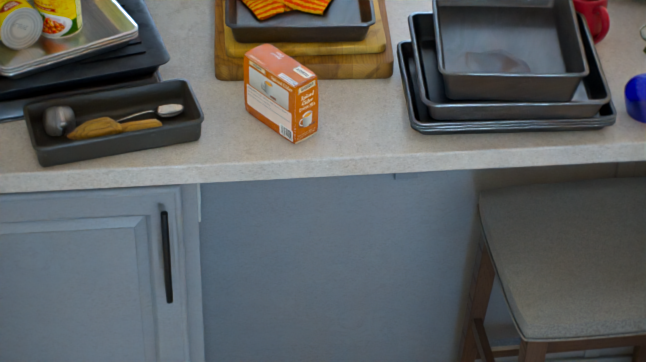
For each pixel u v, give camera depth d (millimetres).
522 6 2542
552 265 2583
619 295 2528
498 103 2323
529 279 2555
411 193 2840
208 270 2911
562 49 2437
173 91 2433
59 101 2378
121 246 2431
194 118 2393
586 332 2506
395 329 3062
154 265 2462
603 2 2542
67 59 2409
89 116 2407
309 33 2491
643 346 3058
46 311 2503
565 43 2425
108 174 2318
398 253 2932
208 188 2784
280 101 2342
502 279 2598
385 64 2494
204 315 2984
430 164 2369
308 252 2907
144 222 2414
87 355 2576
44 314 2507
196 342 2611
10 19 2389
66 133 2360
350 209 2850
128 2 2574
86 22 2497
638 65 2555
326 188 2812
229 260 2900
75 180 2319
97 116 2410
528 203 2711
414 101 2437
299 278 2948
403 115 2433
